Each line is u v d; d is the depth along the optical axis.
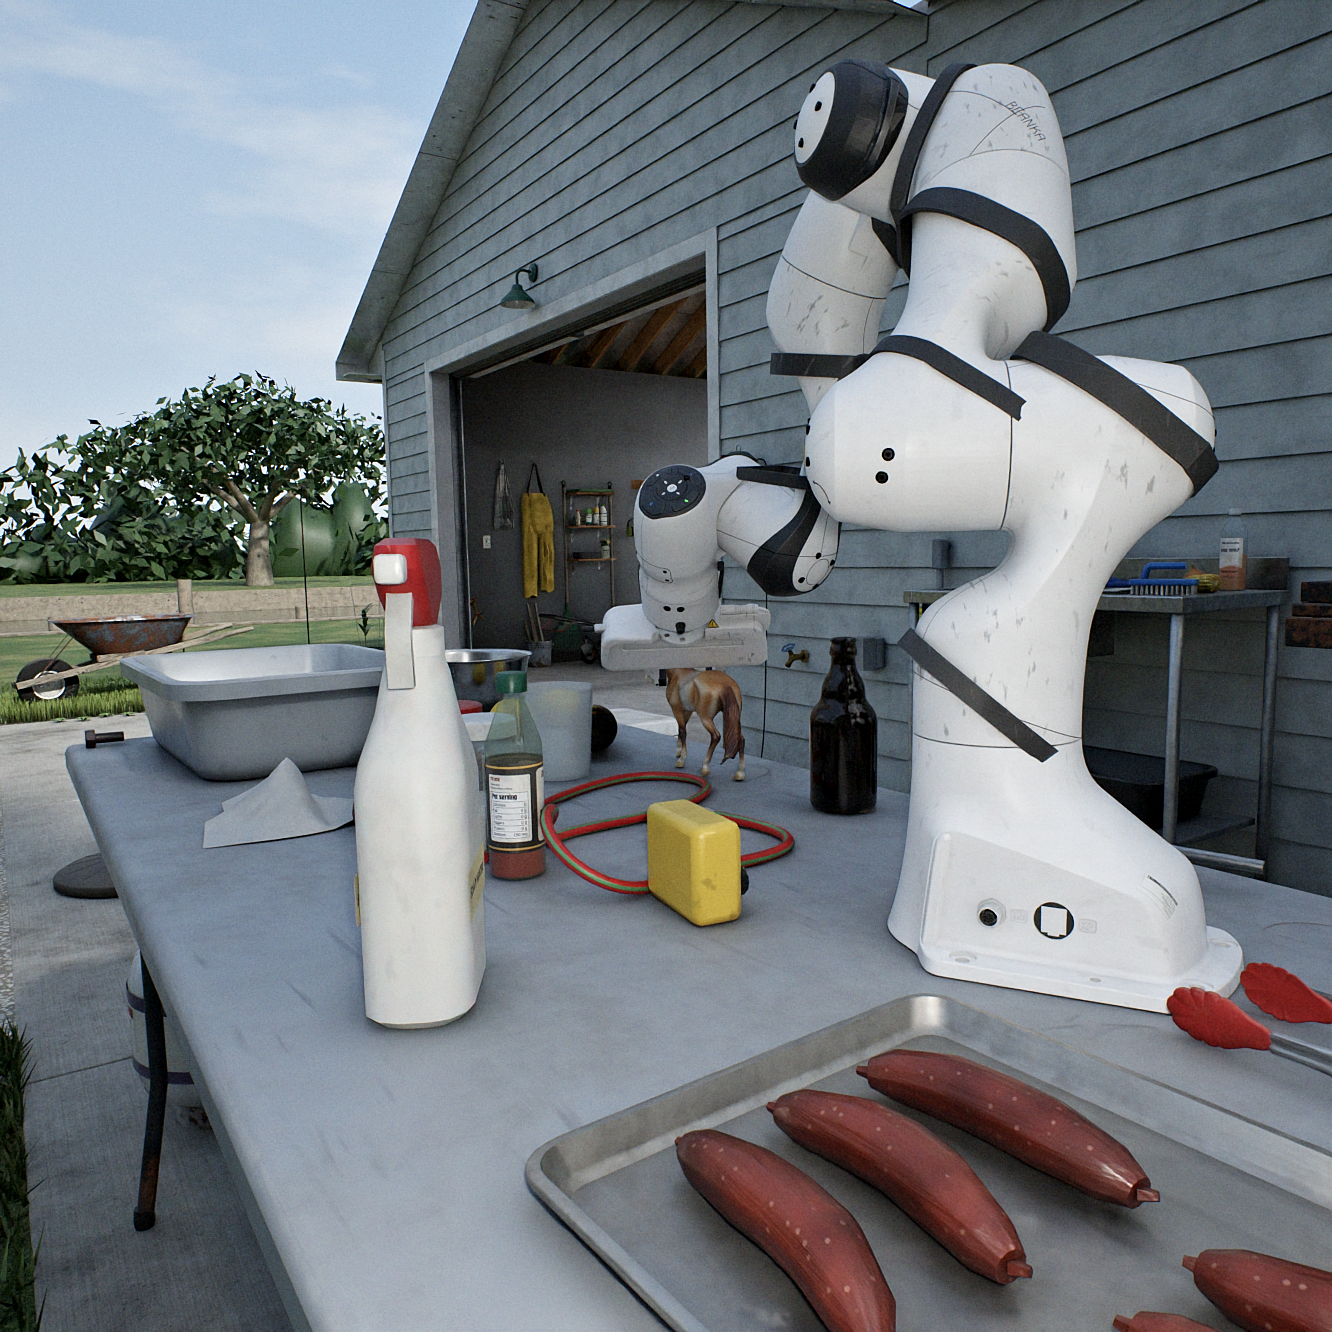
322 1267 0.391
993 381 0.633
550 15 5.936
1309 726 2.790
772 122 4.410
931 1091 0.466
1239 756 2.957
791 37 4.270
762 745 4.680
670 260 5.107
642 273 5.325
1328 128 2.641
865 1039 0.546
